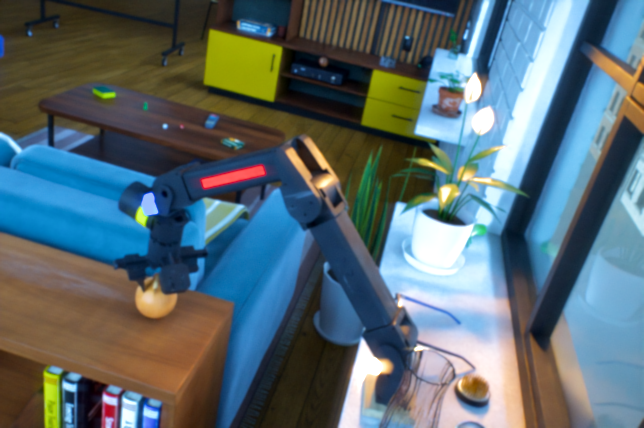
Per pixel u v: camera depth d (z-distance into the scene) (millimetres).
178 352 1087
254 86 4747
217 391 1329
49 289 1175
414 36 4722
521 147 1520
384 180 3950
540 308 1095
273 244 1734
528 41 1559
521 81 1479
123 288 1224
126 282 1244
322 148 4267
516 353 1150
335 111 4806
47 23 5933
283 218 1885
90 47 5455
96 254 1332
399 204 1681
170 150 3284
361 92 4647
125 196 1005
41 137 3488
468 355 1118
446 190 1261
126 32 6245
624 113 929
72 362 1020
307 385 2091
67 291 1180
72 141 3523
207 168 918
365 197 2196
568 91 1408
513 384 1068
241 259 1621
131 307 1175
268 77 4691
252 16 4967
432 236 1330
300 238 2004
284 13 4899
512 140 1518
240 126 3097
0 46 4482
